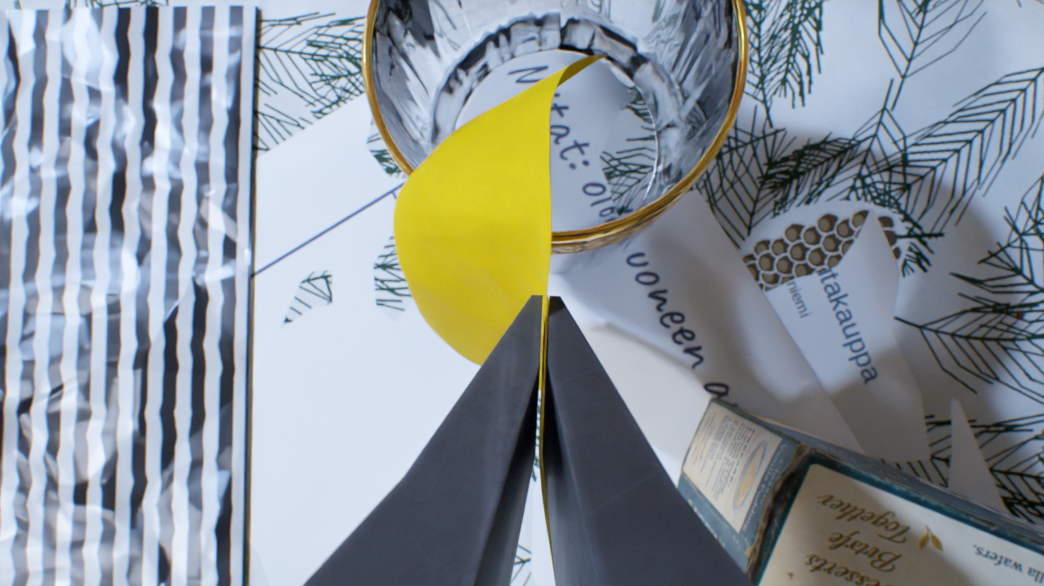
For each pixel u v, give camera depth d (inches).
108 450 9.52
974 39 9.24
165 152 9.74
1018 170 9.16
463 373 9.42
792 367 9.22
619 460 3.14
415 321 9.49
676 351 9.31
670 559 2.72
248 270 9.58
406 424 9.42
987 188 9.20
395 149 6.00
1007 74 9.19
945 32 9.25
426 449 3.16
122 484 9.49
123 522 9.46
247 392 9.49
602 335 9.37
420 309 7.12
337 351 9.52
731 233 9.38
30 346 9.66
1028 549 5.62
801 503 5.78
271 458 9.47
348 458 9.42
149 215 9.70
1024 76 9.18
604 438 3.25
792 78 9.45
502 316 6.20
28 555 9.48
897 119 9.32
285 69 9.81
